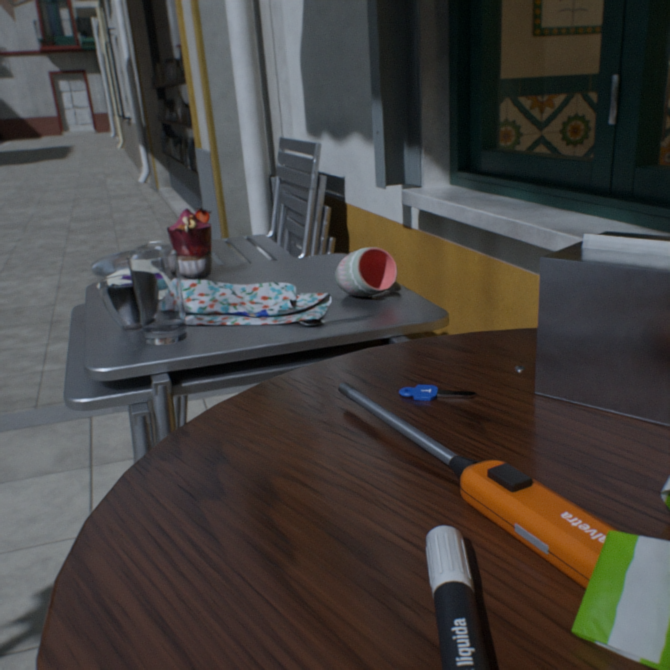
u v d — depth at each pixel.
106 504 0.403
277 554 0.350
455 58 1.342
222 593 0.325
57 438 2.459
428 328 1.127
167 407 1.012
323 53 1.898
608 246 0.480
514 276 1.176
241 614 0.311
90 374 1.008
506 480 0.356
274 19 2.298
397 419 0.454
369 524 0.370
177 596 0.325
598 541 0.313
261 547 0.357
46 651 0.297
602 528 0.322
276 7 2.249
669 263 0.438
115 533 0.376
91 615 0.316
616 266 0.440
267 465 0.435
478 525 0.364
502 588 0.318
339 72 1.806
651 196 0.958
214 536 0.368
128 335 1.135
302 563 0.343
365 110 1.682
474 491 0.368
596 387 0.477
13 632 1.557
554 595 0.311
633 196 0.991
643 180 0.967
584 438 0.445
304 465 0.433
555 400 0.500
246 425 0.490
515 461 0.423
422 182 1.452
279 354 1.134
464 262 1.338
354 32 1.658
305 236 1.886
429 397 0.510
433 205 1.301
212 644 0.295
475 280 1.309
